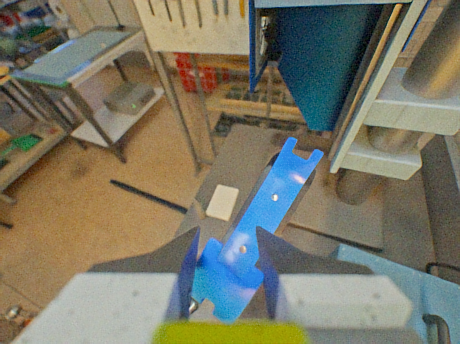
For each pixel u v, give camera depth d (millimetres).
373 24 317
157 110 2456
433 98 277
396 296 65
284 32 370
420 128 298
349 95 371
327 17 331
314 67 396
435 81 264
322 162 611
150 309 62
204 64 1026
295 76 423
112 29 1859
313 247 497
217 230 555
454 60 241
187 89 2576
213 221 572
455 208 430
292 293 66
